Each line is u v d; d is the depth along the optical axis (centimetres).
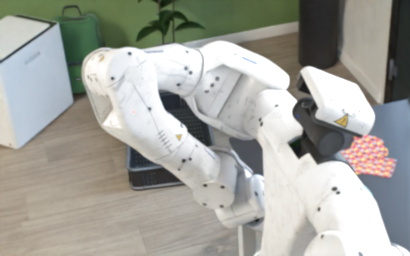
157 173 323.0
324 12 378.4
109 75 127.5
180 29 380.5
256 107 140.3
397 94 349.6
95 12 393.7
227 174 143.5
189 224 306.7
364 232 114.4
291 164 127.3
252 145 215.8
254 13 419.8
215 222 306.8
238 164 148.8
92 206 319.4
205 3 408.3
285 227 131.4
